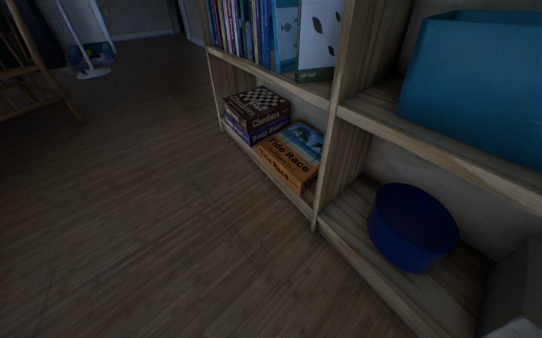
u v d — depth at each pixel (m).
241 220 0.654
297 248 0.578
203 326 0.446
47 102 1.033
